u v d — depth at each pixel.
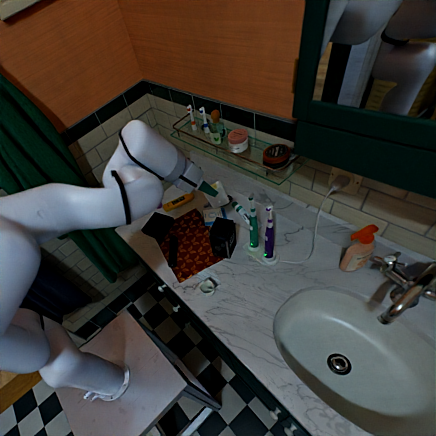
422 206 0.588
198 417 1.310
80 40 0.942
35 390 1.782
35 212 0.386
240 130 0.786
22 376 1.864
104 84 1.058
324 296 0.821
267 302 0.788
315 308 0.874
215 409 1.330
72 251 1.393
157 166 0.511
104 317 1.879
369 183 0.641
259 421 1.352
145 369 0.836
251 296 0.812
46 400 1.722
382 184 0.619
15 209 0.374
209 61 0.790
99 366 0.703
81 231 1.201
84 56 0.972
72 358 0.598
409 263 0.681
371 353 0.788
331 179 0.707
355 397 0.743
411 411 0.689
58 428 1.603
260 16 0.600
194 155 1.157
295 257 0.846
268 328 0.745
